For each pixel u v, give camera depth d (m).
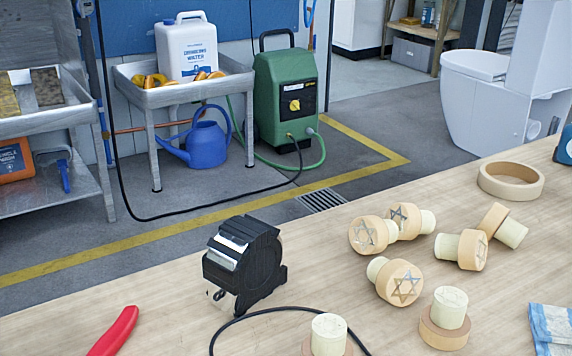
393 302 0.552
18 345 0.515
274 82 2.511
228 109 2.888
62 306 0.564
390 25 4.140
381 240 0.622
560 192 0.790
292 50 2.630
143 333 0.531
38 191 2.069
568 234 0.692
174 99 2.204
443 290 0.515
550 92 2.404
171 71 2.290
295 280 0.605
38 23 2.202
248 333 0.532
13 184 2.116
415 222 0.647
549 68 2.320
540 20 2.211
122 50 2.429
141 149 2.717
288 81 2.545
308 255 0.647
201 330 0.535
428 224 0.667
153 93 2.141
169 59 2.267
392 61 4.263
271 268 0.568
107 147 2.536
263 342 0.521
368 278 0.595
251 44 2.787
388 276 0.546
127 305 0.566
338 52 4.413
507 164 0.827
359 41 4.192
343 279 0.607
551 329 0.529
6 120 1.754
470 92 2.622
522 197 0.762
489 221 0.650
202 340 0.523
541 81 2.331
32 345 0.515
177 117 2.746
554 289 0.595
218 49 2.699
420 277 0.559
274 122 2.603
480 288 0.596
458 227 0.704
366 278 0.609
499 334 0.534
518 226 0.648
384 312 0.560
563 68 2.378
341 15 4.180
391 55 4.246
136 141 2.683
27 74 2.250
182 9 2.493
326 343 0.462
